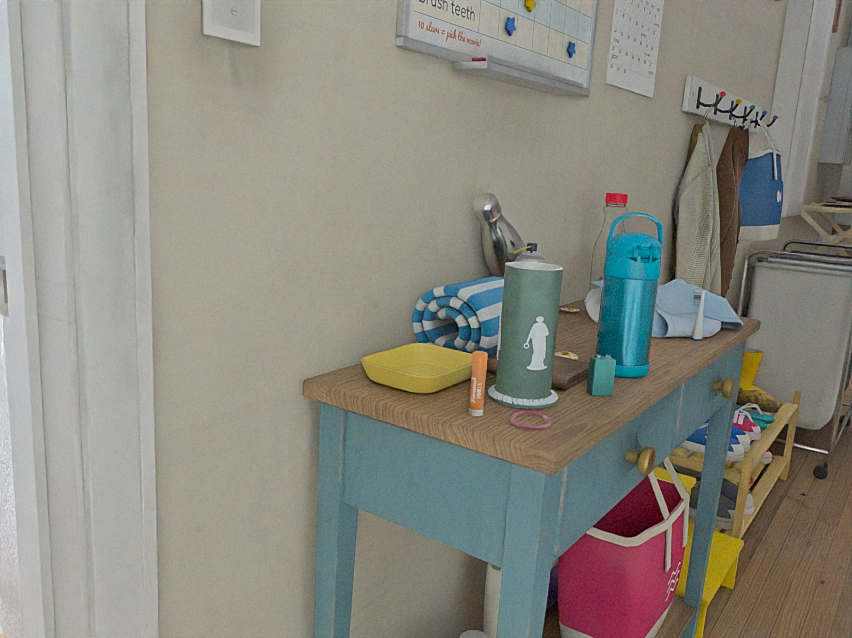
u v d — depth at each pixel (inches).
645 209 69.59
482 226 43.60
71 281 24.40
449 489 30.48
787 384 104.47
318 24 31.51
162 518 29.12
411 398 31.58
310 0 30.91
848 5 149.28
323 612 35.87
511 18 43.28
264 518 33.91
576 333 46.21
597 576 50.04
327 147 33.21
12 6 23.34
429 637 48.85
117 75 23.94
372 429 32.58
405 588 45.27
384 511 32.84
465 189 43.23
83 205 23.73
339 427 33.45
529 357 30.88
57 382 25.52
